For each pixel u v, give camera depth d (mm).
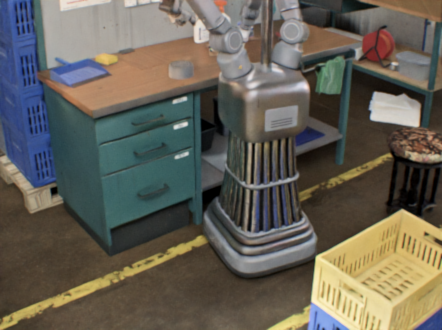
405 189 3428
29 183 3408
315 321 2168
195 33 3435
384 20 6249
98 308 2661
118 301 2707
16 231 3215
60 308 2655
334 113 4663
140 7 3278
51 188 3642
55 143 3167
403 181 3410
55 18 2991
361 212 3370
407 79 4461
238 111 2567
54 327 2541
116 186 2822
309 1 5079
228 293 2759
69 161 3054
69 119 2880
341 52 3499
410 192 3278
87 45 3167
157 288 2793
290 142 2723
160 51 3308
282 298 2720
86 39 3149
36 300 2701
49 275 2872
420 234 2253
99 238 3067
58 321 2576
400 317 1893
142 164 2872
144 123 2736
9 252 3038
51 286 2796
